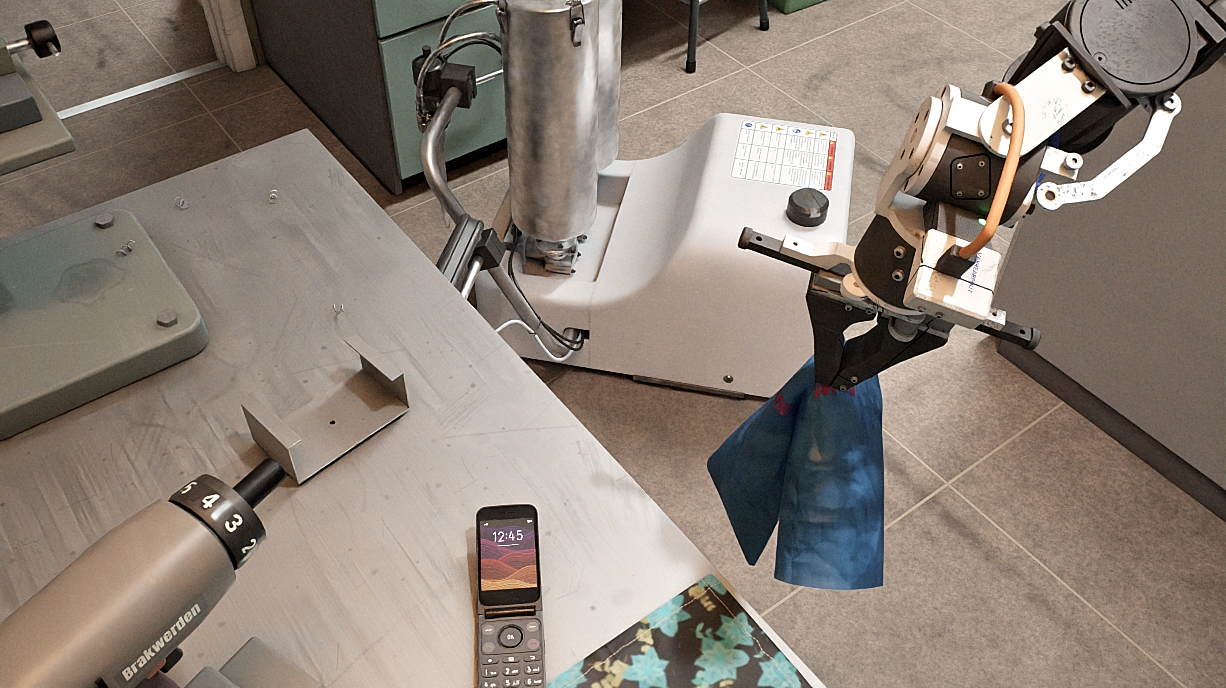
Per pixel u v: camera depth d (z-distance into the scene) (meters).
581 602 0.735
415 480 0.803
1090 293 1.841
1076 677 1.630
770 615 1.694
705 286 1.810
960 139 0.506
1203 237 1.626
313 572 0.748
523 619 0.716
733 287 1.799
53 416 0.836
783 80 2.749
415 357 0.890
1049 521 1.825
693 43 2.718
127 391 0.859
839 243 0.610
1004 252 2.301
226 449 0.821
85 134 2.544
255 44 2.721
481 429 0.838
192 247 0.980
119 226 0.952
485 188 2.426
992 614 1.701
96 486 0.795
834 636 1.671
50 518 0.775
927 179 0.517
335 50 2.289
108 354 0.846
